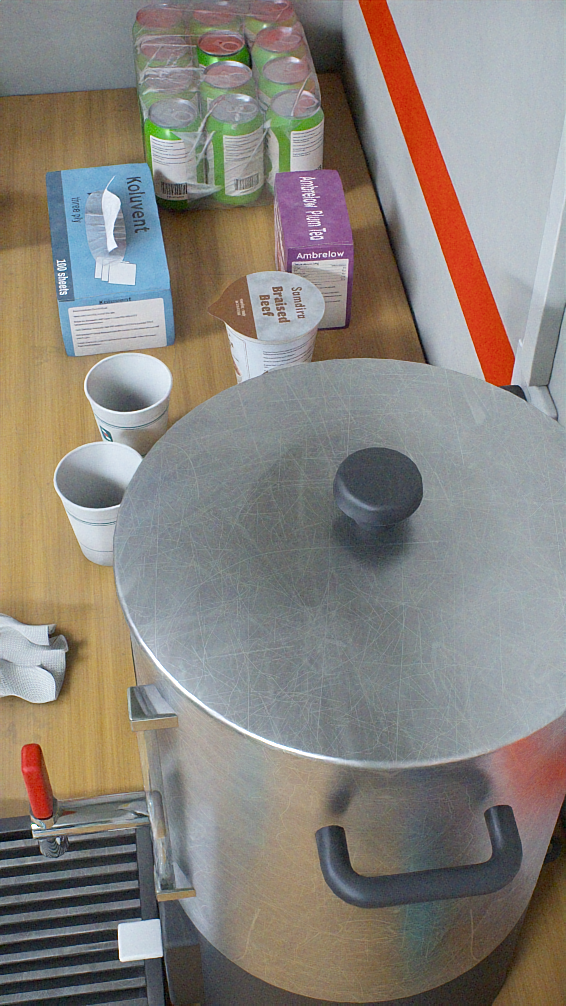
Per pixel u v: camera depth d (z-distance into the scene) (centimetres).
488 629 62.1
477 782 62.1
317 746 59.1
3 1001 92.6
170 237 151.1
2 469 128.1
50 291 145.0
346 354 138.7
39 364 137.6
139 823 83.5
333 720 59.6
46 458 129.1
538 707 60.4
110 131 164.5
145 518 67.3
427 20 124.4
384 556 64.2
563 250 88.7
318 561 64.1
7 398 134.4
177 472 69.1
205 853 73.1
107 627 116.2
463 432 70.2
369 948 74.2
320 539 64.9
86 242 138.6
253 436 70.1
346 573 63.6
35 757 78.0
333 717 59.7
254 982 81.9
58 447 130.0
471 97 111.7
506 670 61.1
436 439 69.4
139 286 134.1
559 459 69.8
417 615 62.1
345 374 74.0
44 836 83.1
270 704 60.2
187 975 88.2
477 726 59.6
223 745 62.6
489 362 114.1
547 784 67.8
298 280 129.7
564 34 87.2
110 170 146.8
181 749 66.7
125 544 66.5
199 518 66.6
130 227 140.3
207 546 65.3
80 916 98.6
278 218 138.3
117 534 67.0
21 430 131.5
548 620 62.8
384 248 149.9
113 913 98.7
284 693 60.4
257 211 154.2
